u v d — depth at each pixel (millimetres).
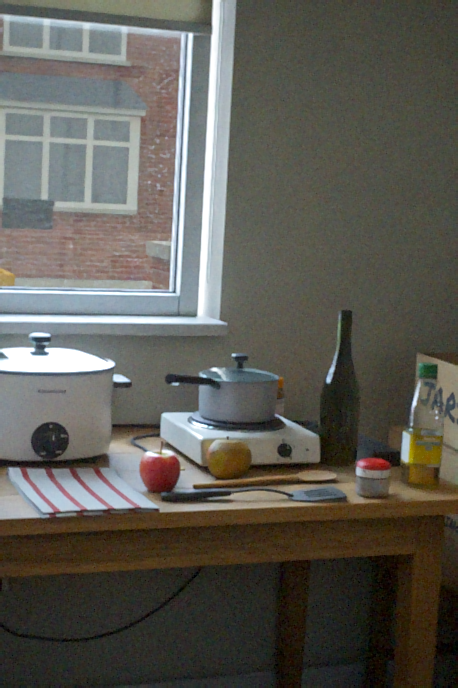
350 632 3151
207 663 3026
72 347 2802
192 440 2436
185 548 2167
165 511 2095
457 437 2695
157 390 2886
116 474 2306
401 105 2999
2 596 2826
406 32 2977
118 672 2949
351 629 3151
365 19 2936
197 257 2933
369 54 2952
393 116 2995
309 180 2944
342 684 3145
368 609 3160
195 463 2461
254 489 2205
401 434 2884
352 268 3013
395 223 3036
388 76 2977
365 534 2286
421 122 3023
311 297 2987
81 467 2376
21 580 2836
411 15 2975
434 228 3075
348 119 2956
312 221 2961
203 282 3018
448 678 3252
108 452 2517
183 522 2107
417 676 2370
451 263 3105
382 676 3001
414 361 3107
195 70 2869
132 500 2130
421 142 3031
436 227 3077
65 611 2883
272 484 2323
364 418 3081
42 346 2434
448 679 3253
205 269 3005
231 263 2905
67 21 2739
